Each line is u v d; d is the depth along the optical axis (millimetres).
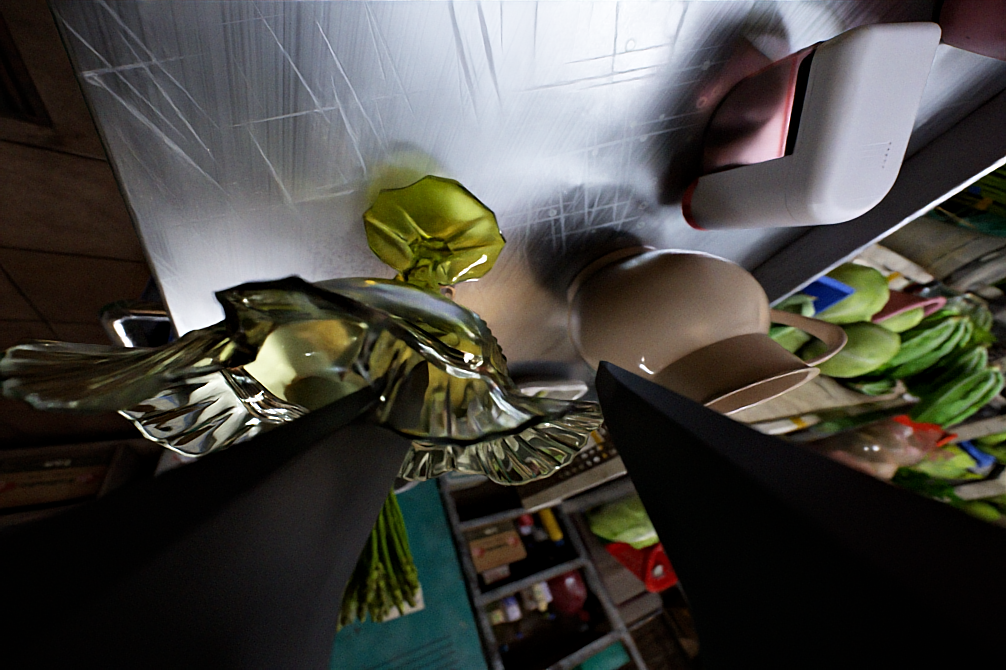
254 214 179
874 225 293
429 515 1610
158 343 401
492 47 145
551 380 460
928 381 1072
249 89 136
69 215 736
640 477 66
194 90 132
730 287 212
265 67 132
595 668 1538
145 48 120
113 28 114
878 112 150
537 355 410
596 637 1738
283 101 142
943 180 262
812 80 151
